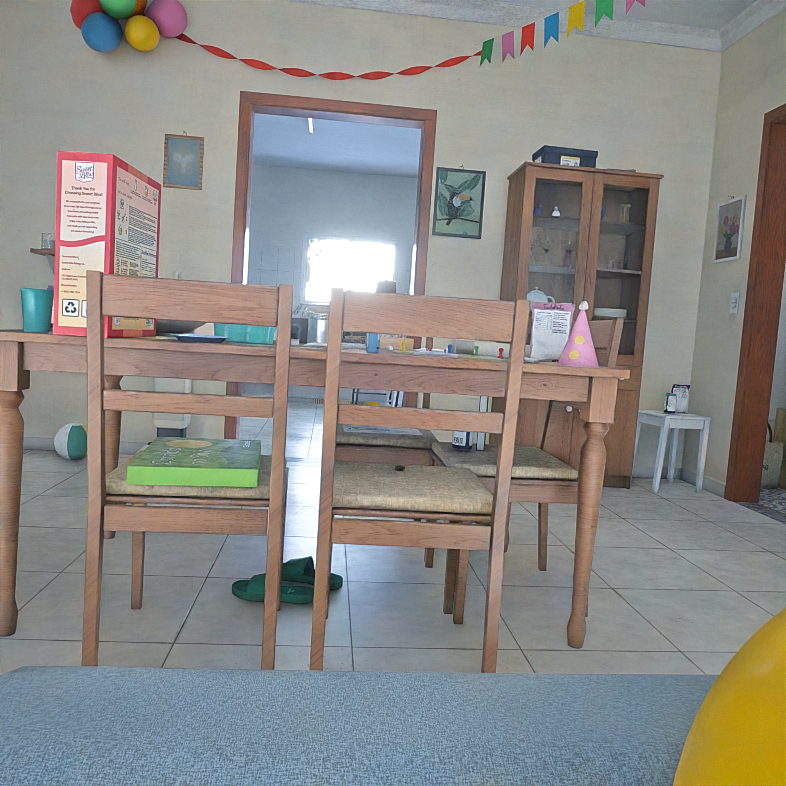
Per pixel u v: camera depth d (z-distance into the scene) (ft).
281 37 12.394
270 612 4.824
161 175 12.412
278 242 26.611
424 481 5.411
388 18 12.547
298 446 14.908
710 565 8.347
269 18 12.343
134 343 5.094
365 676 1.333
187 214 12.520
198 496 4.878
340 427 8.130
